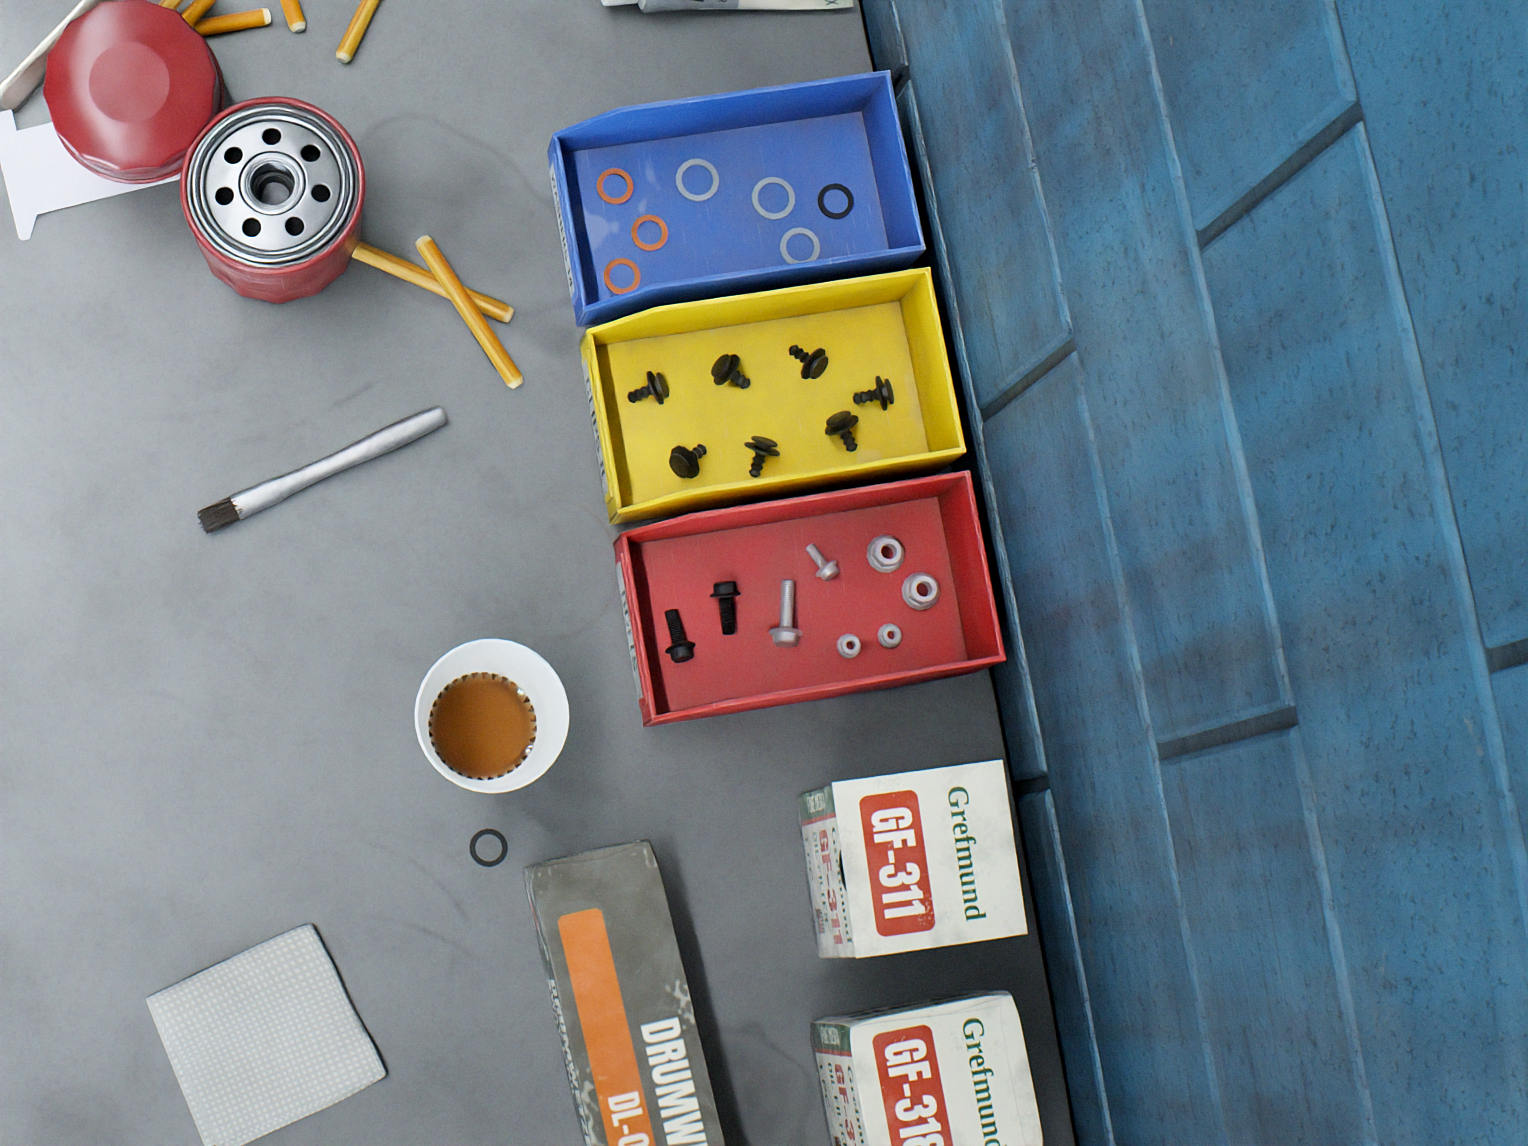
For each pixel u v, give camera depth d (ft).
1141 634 4.505
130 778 5.294
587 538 5.445
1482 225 3.126
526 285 5.595
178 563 5.419
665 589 5.408
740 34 5.758
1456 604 3.294
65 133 5.385
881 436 5.503
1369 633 3.569
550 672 5.063
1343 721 3.684
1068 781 4.995
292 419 5.507
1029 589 5.117
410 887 5.241
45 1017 5.157
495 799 5.293
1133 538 4.495
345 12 5.759
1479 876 3.287
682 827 5.281
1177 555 4.288
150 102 5.376
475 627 5.391
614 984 5.021
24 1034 5.146
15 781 5.289
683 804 5.294
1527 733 3.125
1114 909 4.793
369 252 5.577
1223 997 4.261
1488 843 3.255
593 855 5.093
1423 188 3.273
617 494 5.344
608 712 5.345
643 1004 5.010
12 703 5.333
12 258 5.595
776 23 5.766
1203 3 3.917
